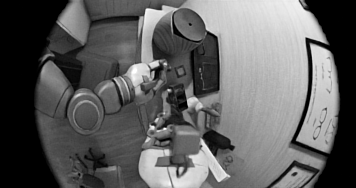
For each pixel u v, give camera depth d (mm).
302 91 142
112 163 870
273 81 271
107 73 561
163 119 178
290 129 201
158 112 335
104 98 90
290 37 119
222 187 617
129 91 133
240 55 386
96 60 456
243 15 268
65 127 336
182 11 162
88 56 387
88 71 427
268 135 310
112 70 604
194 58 356
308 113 111
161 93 325
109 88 96
